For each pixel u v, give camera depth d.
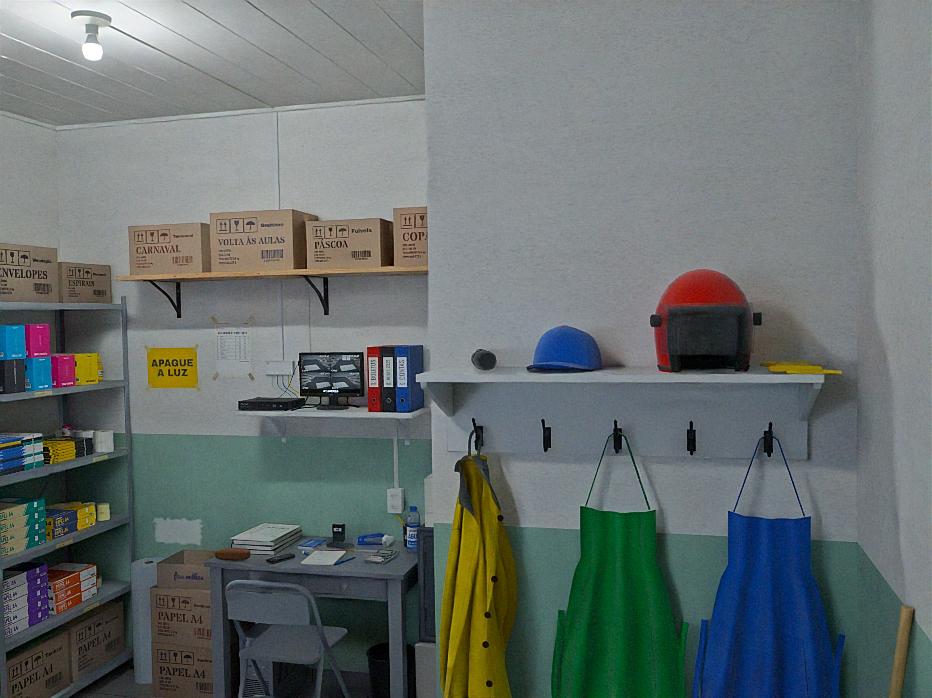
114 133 4.457
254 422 4.320
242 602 3.435
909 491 1.643
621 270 2.274
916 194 1.576
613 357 2.289
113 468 4.541
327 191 4.170
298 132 4.196
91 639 4.224
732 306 1.957
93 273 4.258
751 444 2.189
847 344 2.141
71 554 4.586
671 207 2.235
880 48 1.855
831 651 2.139
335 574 3.663
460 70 2.363
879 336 1.888
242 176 4.282
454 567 2.271
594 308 2.296
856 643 2.164
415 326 4.084
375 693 3.913
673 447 2.239
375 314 4.133
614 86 2.259
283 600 3.384
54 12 2.867
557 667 2.347
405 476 4.127
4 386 3.667
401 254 3.753
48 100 3.998
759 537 2.175
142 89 3.838
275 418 4.290
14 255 3.747
